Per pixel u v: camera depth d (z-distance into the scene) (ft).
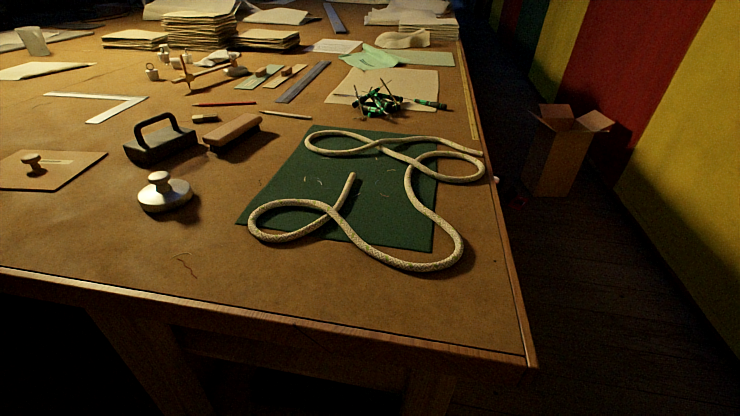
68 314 4.401
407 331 1.227
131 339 2.022
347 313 1.285
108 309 1.420
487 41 20.165
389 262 1.472
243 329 1.317
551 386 3.759
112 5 11.671
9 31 5.540
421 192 1.956
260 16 6.973
